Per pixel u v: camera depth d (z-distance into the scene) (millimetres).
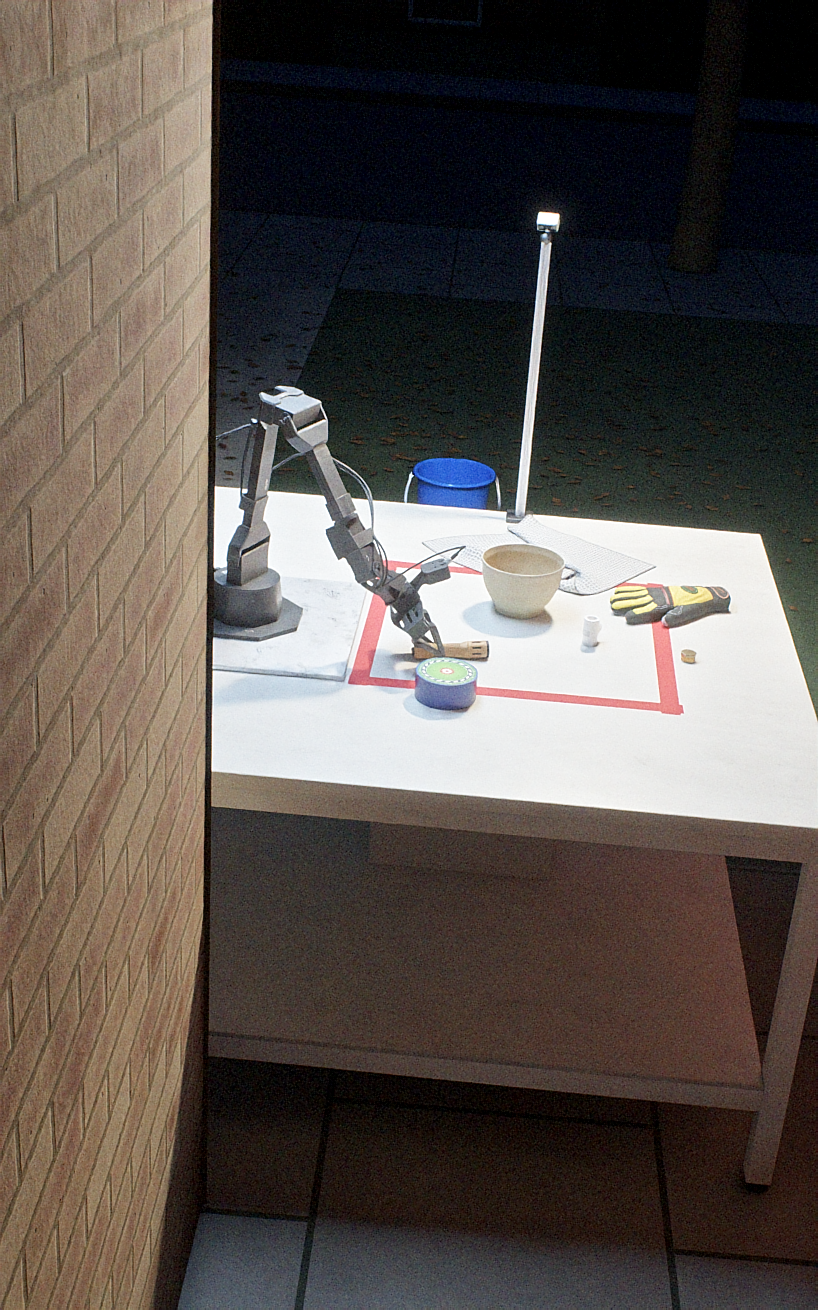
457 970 3010
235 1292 2601
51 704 1428
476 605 3226
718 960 3091
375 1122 2973
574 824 2585
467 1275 2664
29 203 1232
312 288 8671
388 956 3035
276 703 2799
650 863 3381
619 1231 2773
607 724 2809
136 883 1910
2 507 1226
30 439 1289
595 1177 2884
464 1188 2839
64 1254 1671
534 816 2584
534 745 2724
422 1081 3081
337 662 2932
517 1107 3034
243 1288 2610
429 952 3054
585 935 3136
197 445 2093
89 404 1480
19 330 1233
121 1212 1988
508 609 3167
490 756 2681
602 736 2769
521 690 2903
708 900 3272
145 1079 2086
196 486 2111
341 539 2890
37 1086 1491
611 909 3221
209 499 2225
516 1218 2784
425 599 3236
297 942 3055
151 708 1916
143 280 1673
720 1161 2941
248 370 7224
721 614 3265
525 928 3144
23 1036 1423
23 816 1362
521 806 2566
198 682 2262
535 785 2605
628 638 3133
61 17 1280
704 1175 2906
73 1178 1686
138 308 1660
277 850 3332
